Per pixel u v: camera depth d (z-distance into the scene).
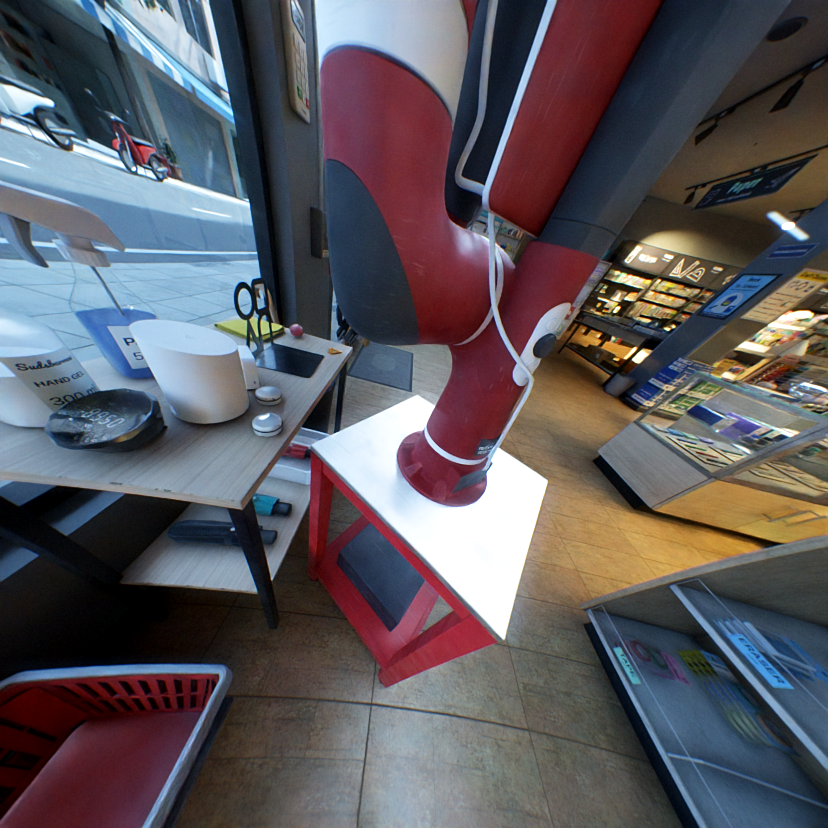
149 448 0.328
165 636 0.722
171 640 0.719
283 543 0.684
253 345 0.611
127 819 0.501
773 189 3.261
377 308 0.229
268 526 0.709
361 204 0.188
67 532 0.503
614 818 0.725
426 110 0.170
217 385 0.348
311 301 1.299
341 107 0.170
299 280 1.112
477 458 0.404
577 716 0.833
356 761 0.650
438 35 0.158
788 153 3.714
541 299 0.269
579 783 0.741
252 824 0.577
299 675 0.721
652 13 0.193
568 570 1.219
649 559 1.430
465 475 0.408
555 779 0.730
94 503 0.547
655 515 1.763
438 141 0.184
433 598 0.833
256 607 0.803
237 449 0.360
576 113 0.202
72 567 0.473
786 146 3.607
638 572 1.335
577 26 0.171
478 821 0.649
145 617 0.741
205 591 0.805
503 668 0.858
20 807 0.500
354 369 2.265
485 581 0.344
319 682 0.721
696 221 5.640
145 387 0.409
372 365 2.440
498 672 0.846
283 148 0.840
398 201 0.187
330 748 0.653
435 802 0.646
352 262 0.211
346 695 0.716
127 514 0.593
